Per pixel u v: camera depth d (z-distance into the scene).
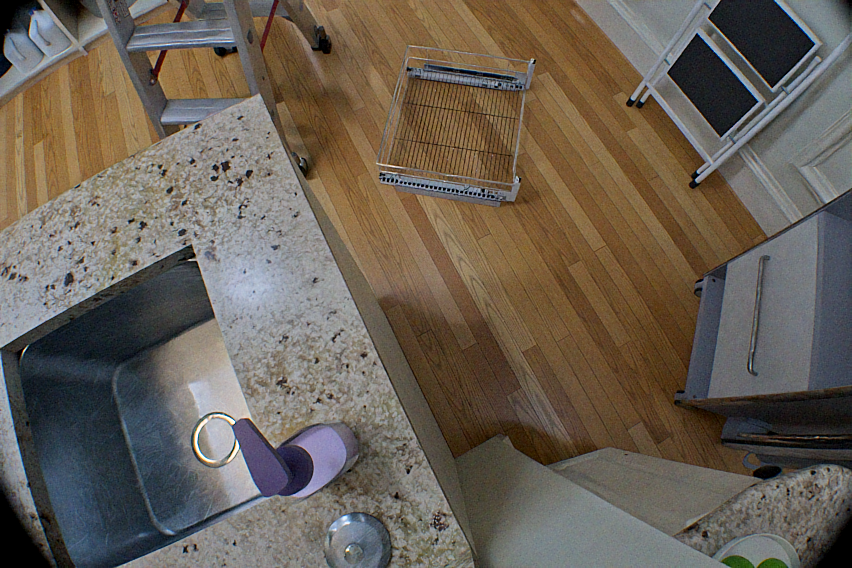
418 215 1.523
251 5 1.490
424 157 1.598
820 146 1.127
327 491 0.420
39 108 1.743
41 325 0.482
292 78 1.732
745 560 0.371
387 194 1.552
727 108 1.278
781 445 0.792
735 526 0.397
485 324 1.394
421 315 1.407
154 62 1.793
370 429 0.439
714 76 1.274
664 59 1.424
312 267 0.496
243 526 0.409
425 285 1.439
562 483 0.526
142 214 0.523
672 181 1.550
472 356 1.362
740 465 1.232
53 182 1.608
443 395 1.325
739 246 1.464
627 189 1.542
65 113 1.723
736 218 1.499
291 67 1.751
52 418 0.512
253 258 0.501
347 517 0.407
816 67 1.051
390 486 0.421
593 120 1.640
